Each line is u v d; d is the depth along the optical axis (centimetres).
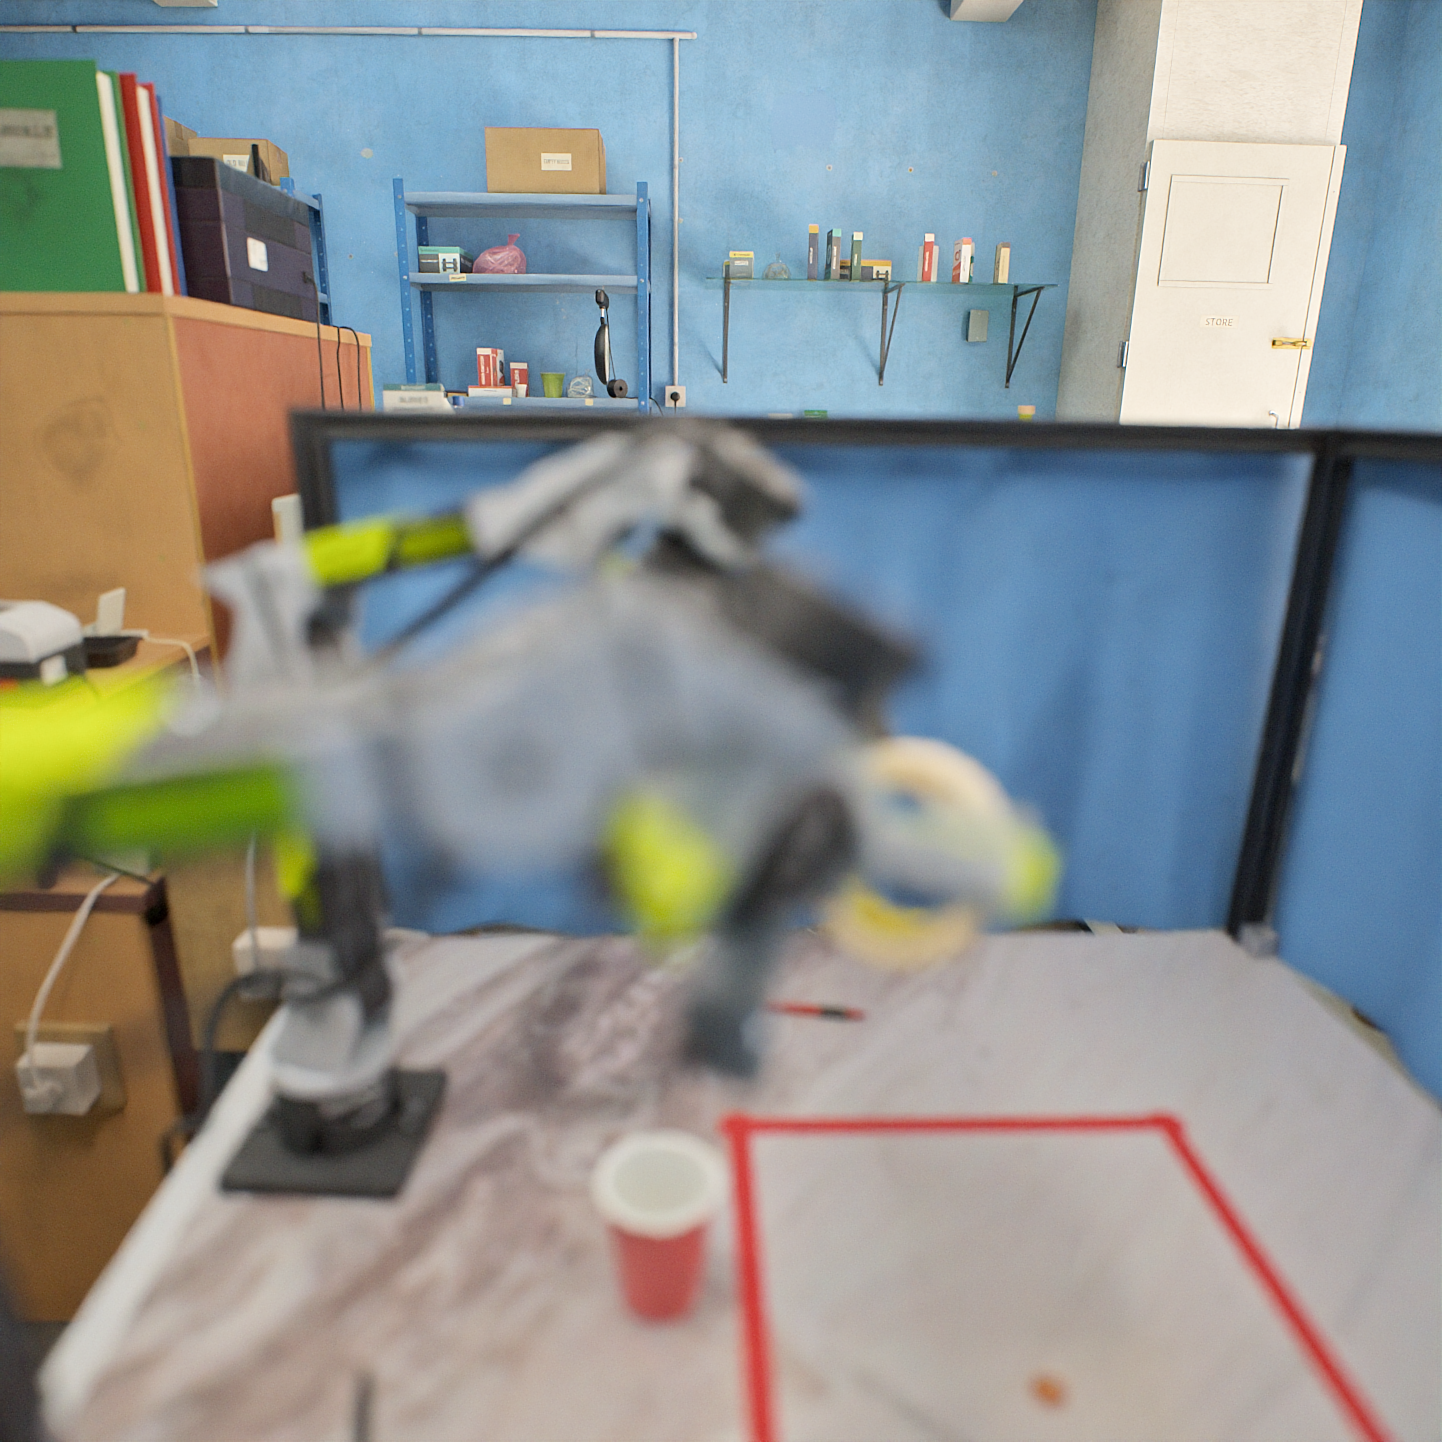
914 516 101.2
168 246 160.9
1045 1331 65.2
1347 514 101.1
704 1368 62.5
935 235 369.3
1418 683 91.9
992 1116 85.2
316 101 352.5
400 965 106.7
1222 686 107.5
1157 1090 88.6
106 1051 26.8
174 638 161.5
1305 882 105.7
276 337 191.1
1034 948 111.7
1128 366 326.1
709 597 56.3
